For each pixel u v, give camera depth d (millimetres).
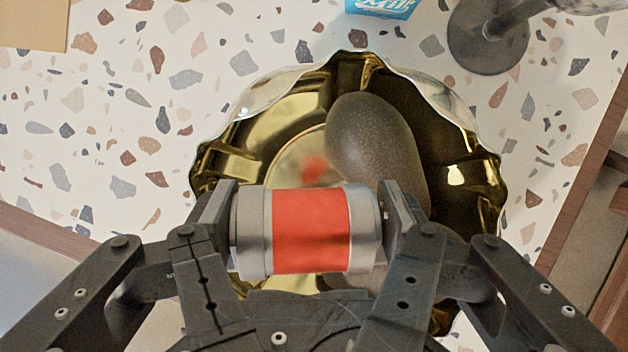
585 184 310
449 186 289
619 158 831
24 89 301
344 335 78
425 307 78
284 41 298
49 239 314
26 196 310
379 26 297
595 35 297
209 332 69
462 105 224
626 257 823
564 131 304
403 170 242
